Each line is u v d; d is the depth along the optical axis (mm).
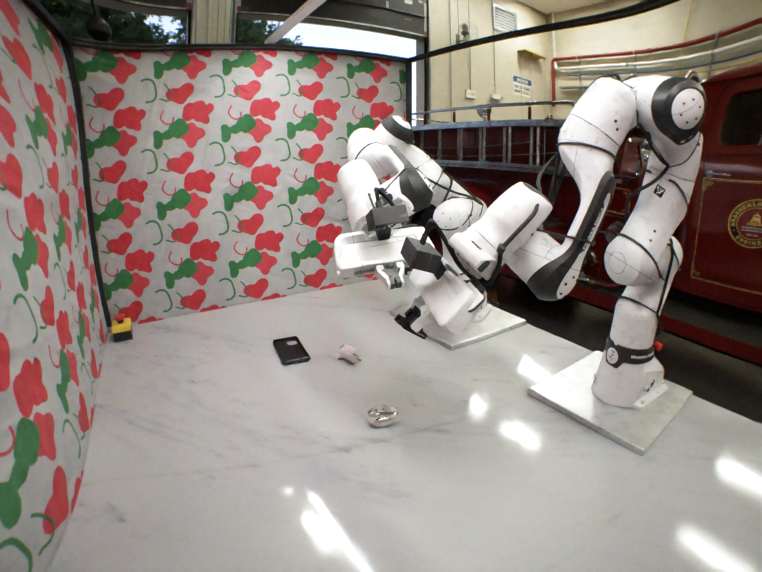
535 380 965
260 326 1285
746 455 609
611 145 595
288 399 891
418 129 4138
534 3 9281
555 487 609
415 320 693
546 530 518
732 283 1934
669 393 817
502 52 9432
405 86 1601
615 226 2623
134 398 831
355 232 771
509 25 9303
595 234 650
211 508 553
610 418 758
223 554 467
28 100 624
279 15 6228
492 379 979
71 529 473
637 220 696
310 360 1075
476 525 545
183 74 1120
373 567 472
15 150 540
